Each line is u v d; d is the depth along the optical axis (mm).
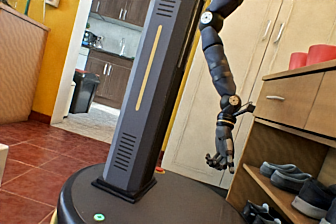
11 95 1579
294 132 730
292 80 804
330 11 1260
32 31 1594
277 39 1261
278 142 1119
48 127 1825
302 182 860
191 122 1368
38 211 824
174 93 627
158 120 569
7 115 1599
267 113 933
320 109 601
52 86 1874
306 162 1121
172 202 629
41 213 818
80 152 1504
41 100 1891
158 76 541
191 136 1377
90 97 2819
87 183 592
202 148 1381
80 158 1406
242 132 1357
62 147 1496
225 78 750
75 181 583
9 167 1059
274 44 1295
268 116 914
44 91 1882
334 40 1275
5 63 1444
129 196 569
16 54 1512
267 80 1070
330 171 1055
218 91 783
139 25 3938
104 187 583
